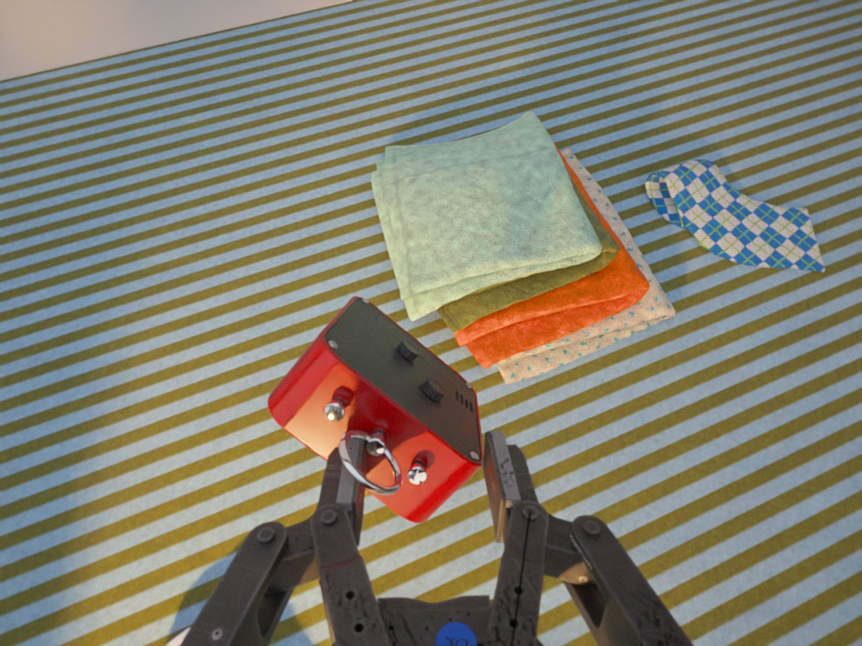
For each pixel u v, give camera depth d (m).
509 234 0.410
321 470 0.382
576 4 0.649
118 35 0.573
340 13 0.632
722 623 0.342
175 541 0.359
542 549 0.145
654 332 0.440
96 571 0.349
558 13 0.640
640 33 0.625
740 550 0.363
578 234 0.401
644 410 0.408
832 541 0.366
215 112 0.550
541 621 0.341
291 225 0.484
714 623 0.342
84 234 0.475
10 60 0.553
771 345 0.436
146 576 0.348
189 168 0.514
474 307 0.407
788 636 0.339
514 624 0.123
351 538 0.148
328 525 0.152
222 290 0.451
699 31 0.628
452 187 0.438
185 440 0.391
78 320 0.435
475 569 0.354
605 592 0.137
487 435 0.192
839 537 0.368
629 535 0.366
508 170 0.444
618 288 0.417
